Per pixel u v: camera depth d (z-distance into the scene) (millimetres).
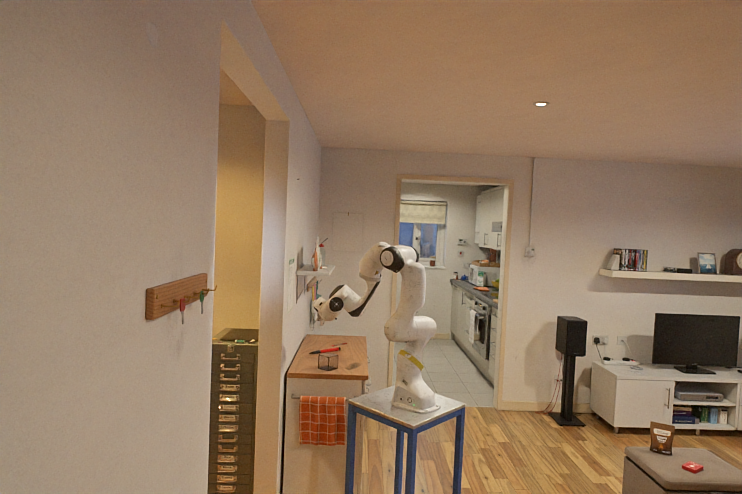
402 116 2991
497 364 4442
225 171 2897
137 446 849
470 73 2129
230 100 2782
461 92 2424
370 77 2247
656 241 4402
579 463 3441
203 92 1115
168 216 942
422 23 1637
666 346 4130
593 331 4417
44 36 560
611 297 4409
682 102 2430
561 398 4293
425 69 2102
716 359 4149
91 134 665
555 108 2649
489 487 3063
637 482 2709
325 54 1972
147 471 895
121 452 790
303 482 2601
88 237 668
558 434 3930
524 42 1761
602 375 4158
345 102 2715
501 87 2312
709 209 4406
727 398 4074
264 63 1762
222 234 2912
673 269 4252
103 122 694
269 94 1944
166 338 958
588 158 4264
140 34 795
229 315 2934
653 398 3945
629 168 4365
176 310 1005
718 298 4444
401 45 1841
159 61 872
